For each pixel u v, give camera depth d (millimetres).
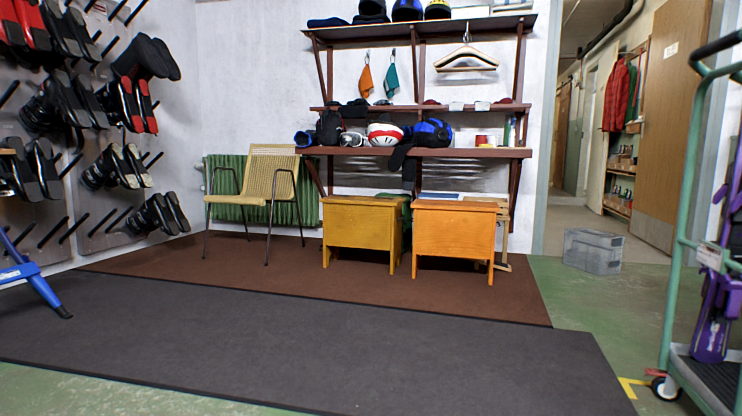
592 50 6075
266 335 1659
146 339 1613
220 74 3482
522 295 2147
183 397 1252
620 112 4156
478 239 2283
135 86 2396
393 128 2621
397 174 3190
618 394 1288
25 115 2085
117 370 1390
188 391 1275
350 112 2889
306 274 2454
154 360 1457
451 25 2722
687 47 2868
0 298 2018
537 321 1826
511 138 2723
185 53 3367
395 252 2509
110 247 2715
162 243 3178
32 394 1258
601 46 5592
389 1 3011
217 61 3471
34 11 1833
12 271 1691
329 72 3190
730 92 2533
